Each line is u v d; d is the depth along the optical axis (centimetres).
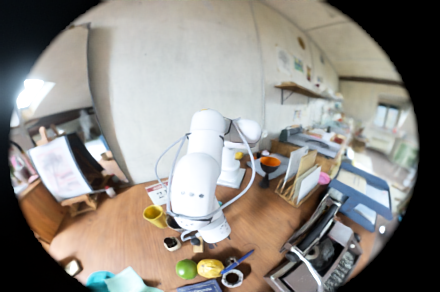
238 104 68.5
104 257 14.8
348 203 23.3
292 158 39.9
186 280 14.4
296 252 13.4
